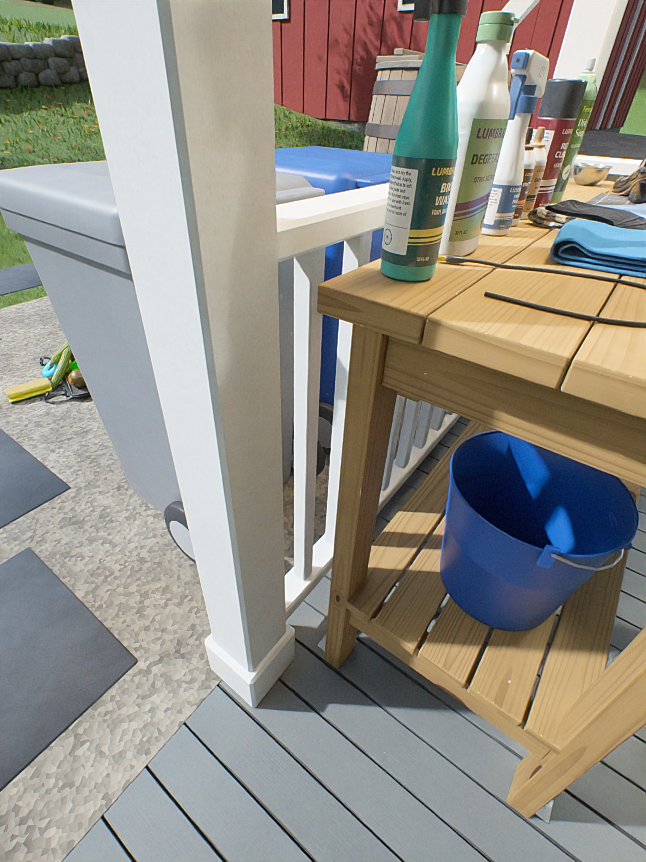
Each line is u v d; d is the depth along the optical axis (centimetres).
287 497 137.0
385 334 48.5
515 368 37.5
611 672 56.6
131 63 31.3
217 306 40.9
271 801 77.5
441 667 71.0
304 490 81.3
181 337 43.8
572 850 73.7
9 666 93.7
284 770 81.1
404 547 89.9
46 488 135.8
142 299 44.9
